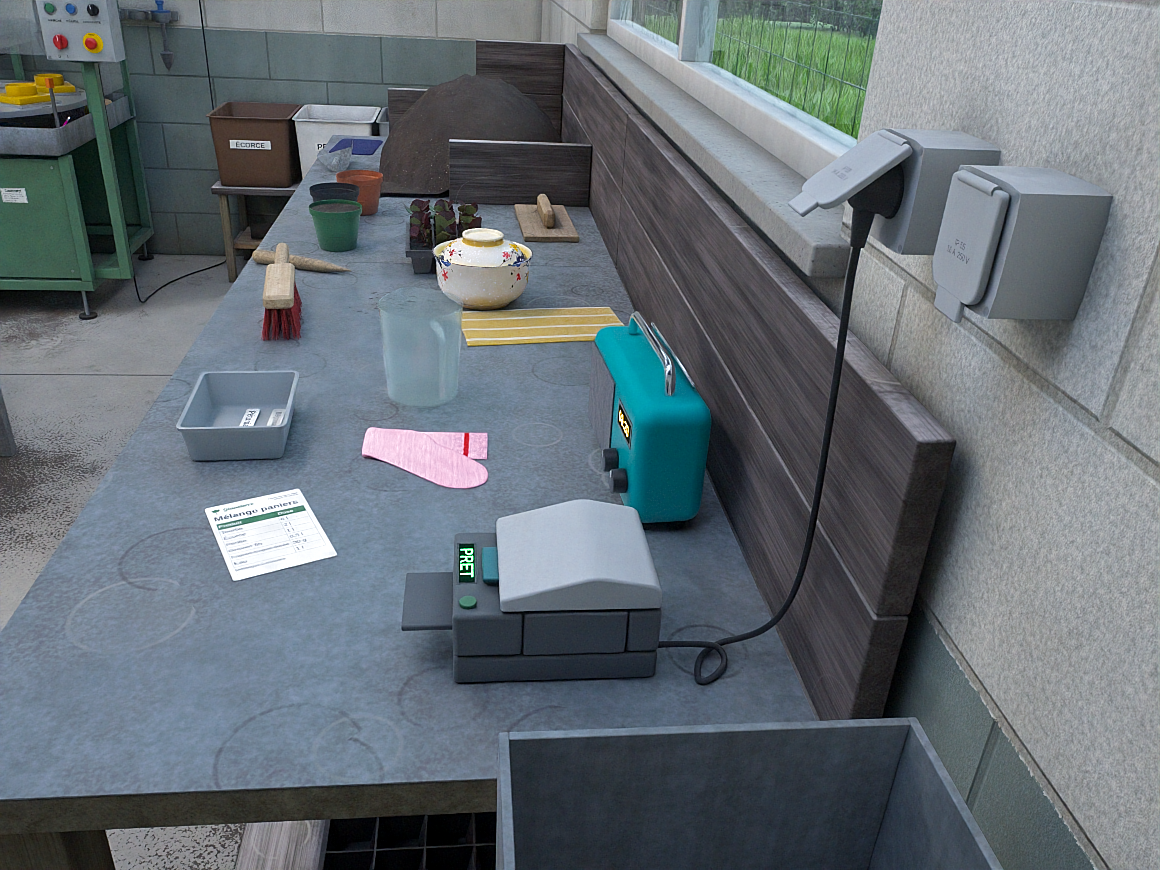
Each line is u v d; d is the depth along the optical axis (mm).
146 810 714
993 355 617
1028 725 579
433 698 808
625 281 1795
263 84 4355
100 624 871
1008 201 505
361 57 4343
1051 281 520
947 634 677
